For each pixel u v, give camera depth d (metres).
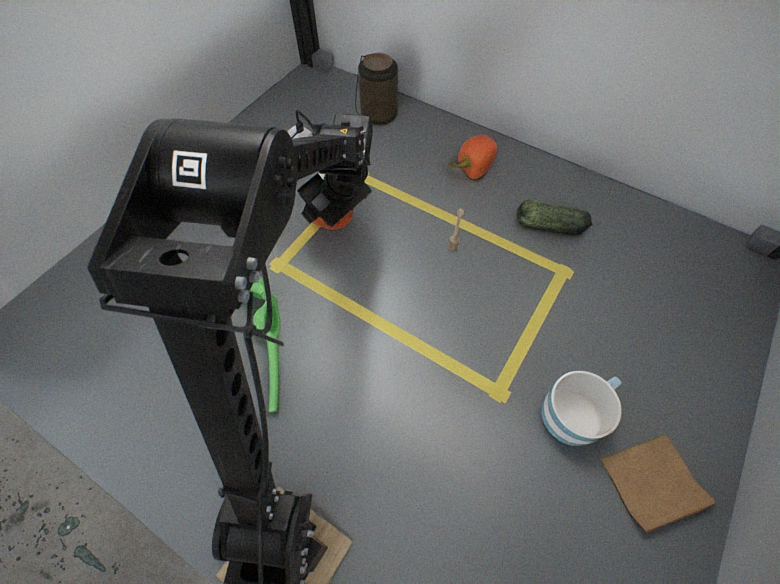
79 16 0.725
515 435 0.724
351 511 0.667
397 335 0.811
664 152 0.900
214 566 0.632
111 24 0.771
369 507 0.670
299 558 0.521
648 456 0.703
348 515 0.665
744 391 0.761
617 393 0.759
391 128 1.088
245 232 0.264
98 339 0.806
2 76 0.676
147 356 0.790
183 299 0.264
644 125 0.882
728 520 0.663
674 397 0.756
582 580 0.625
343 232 0.929
